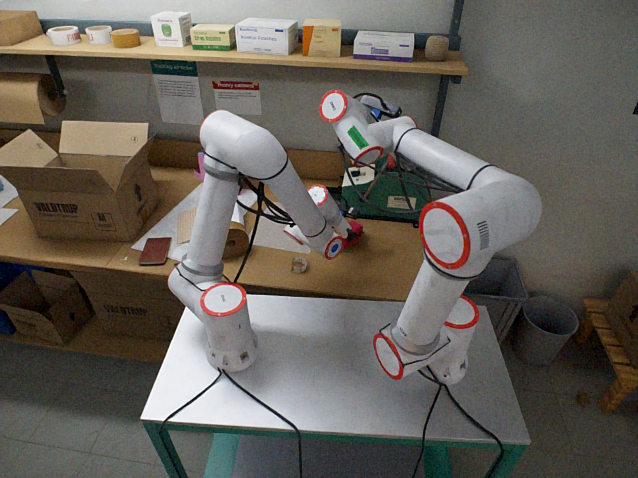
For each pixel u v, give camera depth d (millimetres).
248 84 1798
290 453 1520
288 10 1601
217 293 1065
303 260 1503
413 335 896
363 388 1090
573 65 1574
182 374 1115
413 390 1086
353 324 1260
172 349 1178
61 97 1721
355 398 1067
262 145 925
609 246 2036
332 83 1748
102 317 2003
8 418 1926
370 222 1723
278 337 1218
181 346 1187
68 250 1556
